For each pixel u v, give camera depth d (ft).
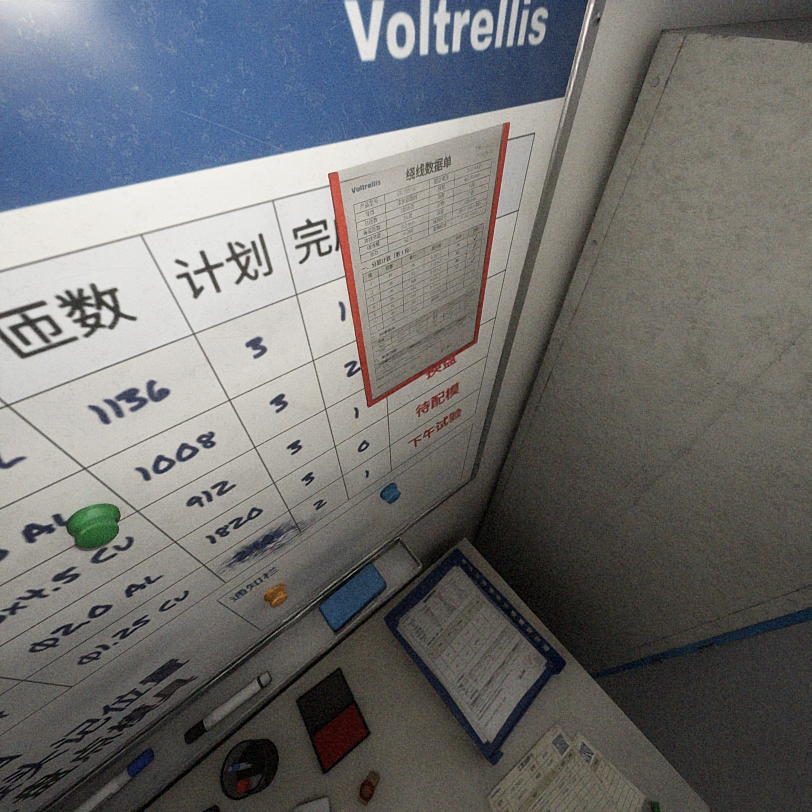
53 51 0.452
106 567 0.992
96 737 1.484
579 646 3.505
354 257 0.902
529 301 1.731
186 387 0.830
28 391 0.645
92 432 0.757
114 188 0.560
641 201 1.414
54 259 0.565
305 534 1.577
